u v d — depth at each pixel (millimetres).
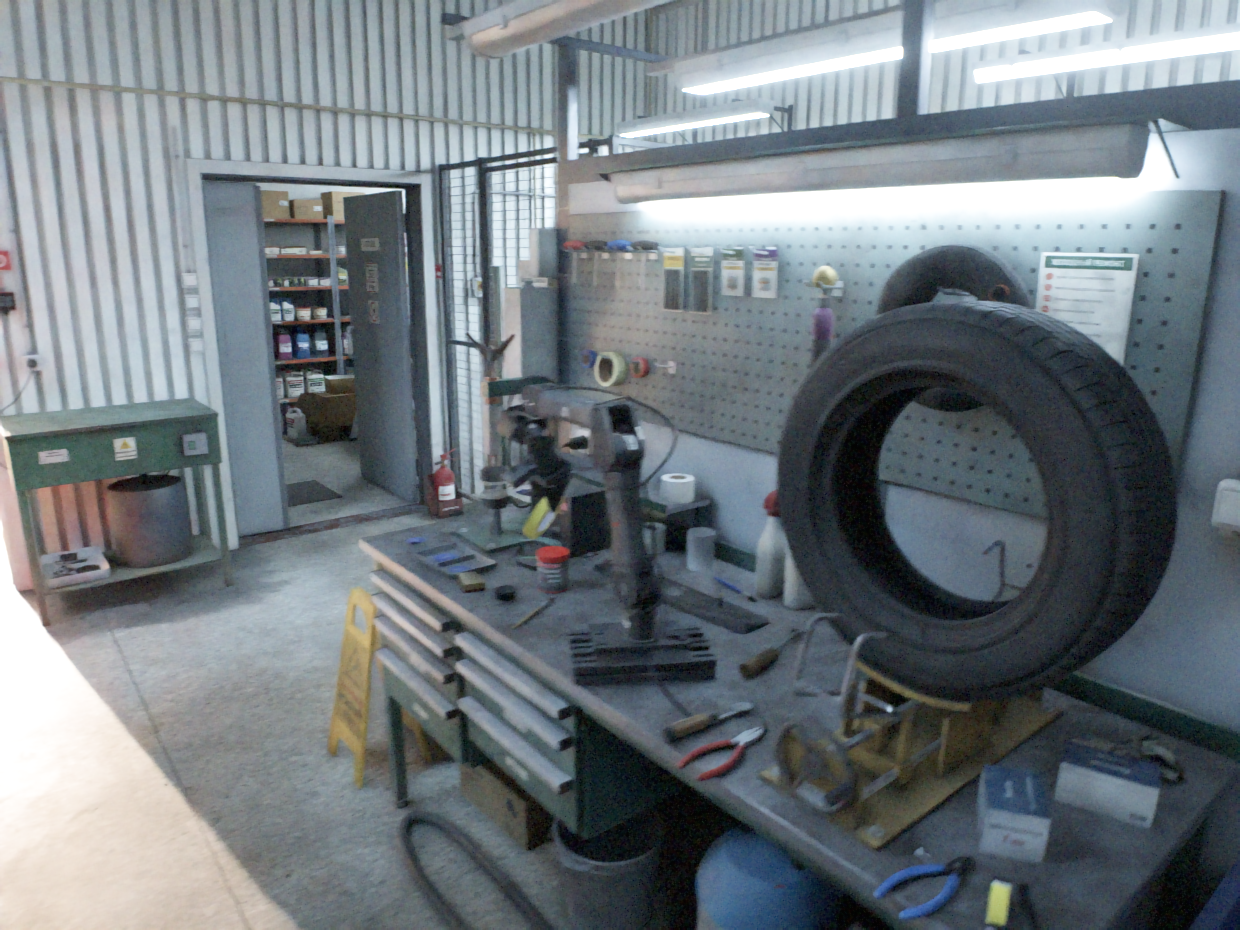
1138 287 1342
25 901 2126
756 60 2296
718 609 1883
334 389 7587
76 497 4232
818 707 1492
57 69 3808
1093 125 1256
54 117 3845
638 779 1783
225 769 2730
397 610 2253
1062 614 1070
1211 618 1340
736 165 1829
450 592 1986
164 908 2127
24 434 3526
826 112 4855
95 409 4091
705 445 2225
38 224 3901
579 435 2590
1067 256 1420
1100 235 1375
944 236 1595
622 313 2390
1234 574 1304
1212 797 1230
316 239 9331
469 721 2037
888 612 1310
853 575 1355
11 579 4209
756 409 2044
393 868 2301
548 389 1690
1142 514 1003
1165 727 1399
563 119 2497
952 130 1562
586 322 2529
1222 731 1329
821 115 4899
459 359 5465
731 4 5277
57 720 2985
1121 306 1364
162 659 3465
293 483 6144
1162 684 1414
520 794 2368
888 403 1419
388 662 2329
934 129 1590
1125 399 1048
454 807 2568
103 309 4135
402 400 5554
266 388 4869
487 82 5215
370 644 2611
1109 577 1026
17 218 3842
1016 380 1073
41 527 4156
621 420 1608
